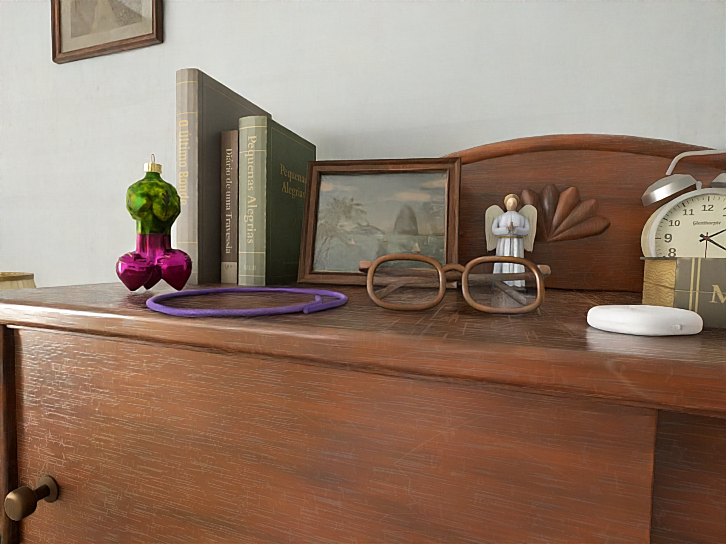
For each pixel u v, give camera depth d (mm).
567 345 180
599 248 473
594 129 494
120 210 756
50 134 809
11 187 856
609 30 484
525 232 431
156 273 368
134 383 279
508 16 520
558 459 191
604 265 472
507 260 274
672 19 463
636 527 182
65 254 810
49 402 309
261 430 246
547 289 487
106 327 257
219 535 260
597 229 468
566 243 485
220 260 485
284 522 243
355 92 593
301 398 236
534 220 455
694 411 169
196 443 263
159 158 720
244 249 453
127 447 284
